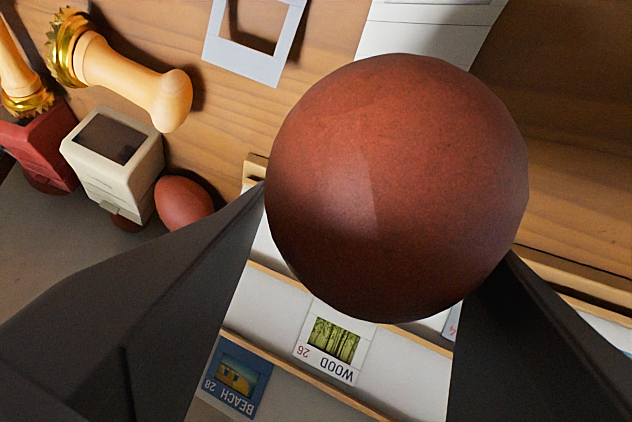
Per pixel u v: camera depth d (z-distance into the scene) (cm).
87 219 48.0
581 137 14.5
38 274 43.4
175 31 20.0
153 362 5.5
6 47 26.2
